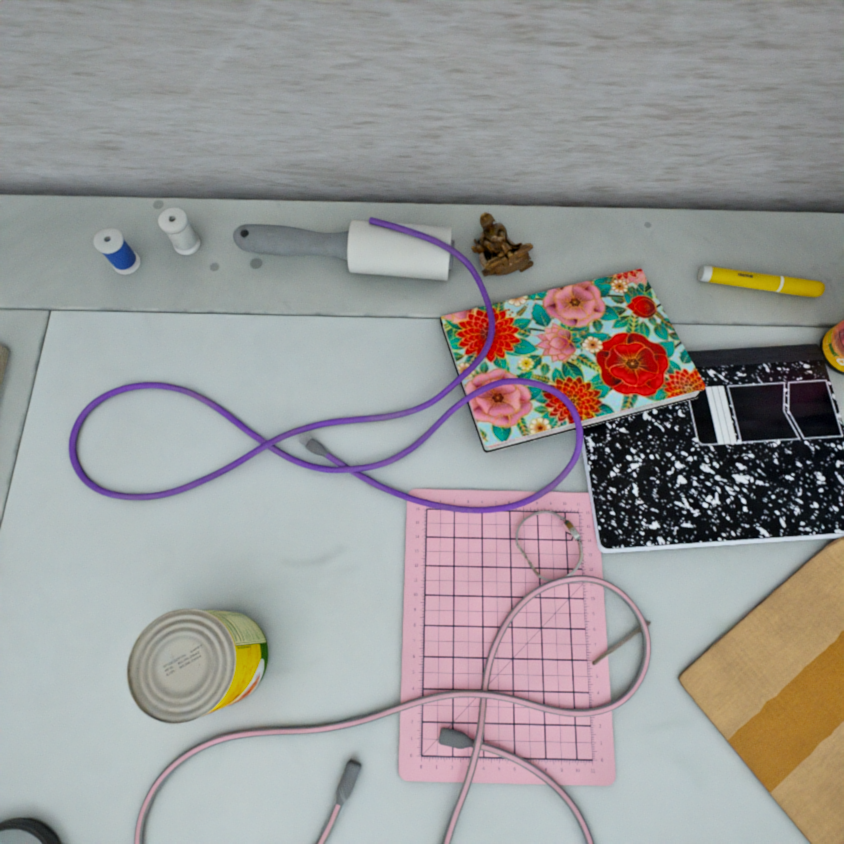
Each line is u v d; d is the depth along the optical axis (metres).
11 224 0.660
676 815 0.493
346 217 0.665
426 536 0.556
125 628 0.535
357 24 0.506
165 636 0.438
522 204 0.717
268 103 0.585
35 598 0.542
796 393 0.590
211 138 0.630
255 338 0.621
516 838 0.488
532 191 0.696
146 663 0.433
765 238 0.659
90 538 0.558
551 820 0.492
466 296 0.636
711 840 0.488
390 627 0.536
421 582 0.544
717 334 0.625
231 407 0.598
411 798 0.496
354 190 0.701
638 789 0.499
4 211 0.665
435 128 0.610
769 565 0.554
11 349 0.615
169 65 0.548
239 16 0.502
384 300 0.634
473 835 0.488
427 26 0.507
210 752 0.505
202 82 0.564
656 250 0.654
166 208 0.667
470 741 0.496
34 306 0.630
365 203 0.670
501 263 0.617
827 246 0.657
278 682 0.522
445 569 0.547
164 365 0.611
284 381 0.607
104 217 0.663
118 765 0.502
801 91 0.559
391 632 0.535
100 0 0.491
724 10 0.488
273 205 0.669
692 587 0.548
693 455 0.571
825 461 0.570
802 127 0.599
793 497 0.559
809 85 0.553
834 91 0.558
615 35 0.511
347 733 0.510
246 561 0.553
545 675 0.521
